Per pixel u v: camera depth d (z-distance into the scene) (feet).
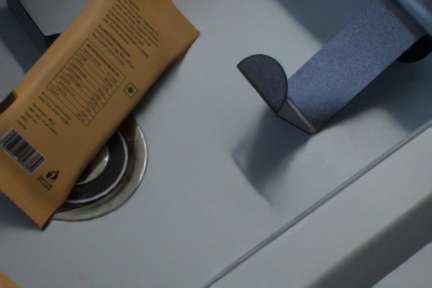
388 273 1.077
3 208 2.113
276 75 1.988
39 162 2.053
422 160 1.117
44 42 2.177
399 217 1.085
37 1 2.360
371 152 2.167
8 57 2.288
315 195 2.121
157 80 2.256
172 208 2.110
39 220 2.081
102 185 2.134
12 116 2.017
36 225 2.094
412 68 2.265
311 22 2.325
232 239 2.076
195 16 2.336
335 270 1.058
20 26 2.327
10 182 2.050
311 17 2.332
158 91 2.243
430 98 2.228
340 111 2.215
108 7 2.141
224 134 2.190
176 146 2.178
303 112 2.204
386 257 1.076
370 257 1.070
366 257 1.068
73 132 2.080
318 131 2.192
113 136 2.189
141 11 2.193
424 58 2.277
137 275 2.041
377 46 2.161
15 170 2.050
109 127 2.126
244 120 2.206
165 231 2.086
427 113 2.210
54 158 2.064
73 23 2.122
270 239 1.082
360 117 2.207
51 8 2.350
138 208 2.110
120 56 2.144
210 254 2.061
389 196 1.096
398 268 1.080
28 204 2.069
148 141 2.184
